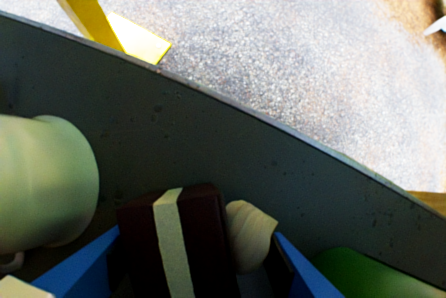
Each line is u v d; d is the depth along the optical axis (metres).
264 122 0.137
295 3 1.194
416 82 1.258
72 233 0.110
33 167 0.075
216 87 1.073
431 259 0.142
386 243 0.138
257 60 1.114
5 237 0.062
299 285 0.063
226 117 0.134
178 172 0.128
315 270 0.066
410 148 1.180
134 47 1.036
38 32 0.127
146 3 1.089
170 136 0.130
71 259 0.056
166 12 1.094
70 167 0.101
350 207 0.137
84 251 0.062
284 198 0.133
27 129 0.081
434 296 0.053
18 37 0.125
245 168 0.132
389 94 1.202
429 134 1.222
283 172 0.134
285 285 0.070
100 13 0.679
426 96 1.259
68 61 0.127
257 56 1.117
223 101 0.135
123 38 1.036
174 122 0.131
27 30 0.126
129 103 0.129
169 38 1.077
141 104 0.130
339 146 1.113
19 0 1.008
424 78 1.279
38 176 0.076
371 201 0.140
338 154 0.140
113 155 0.125
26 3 1.012
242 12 1.141
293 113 1.102
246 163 0.133
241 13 1.140
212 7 1.126
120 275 0.076
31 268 0.109
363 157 1.125
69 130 0.117
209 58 1.087
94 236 0.118
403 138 1.180
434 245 0.144
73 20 0.649
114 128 0.126
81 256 0.059
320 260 0.121
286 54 1.138
